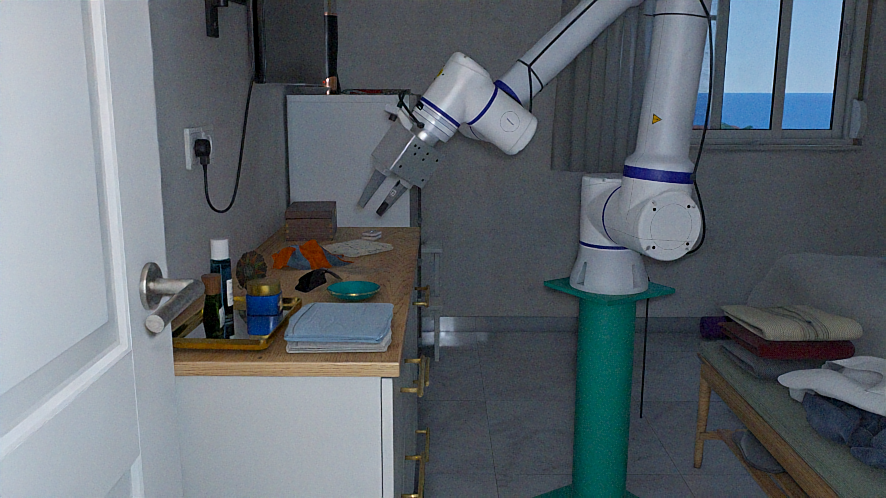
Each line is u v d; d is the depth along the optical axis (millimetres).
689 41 1657
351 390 1224
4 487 558
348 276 1759
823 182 3872
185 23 1533
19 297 579
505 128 1607
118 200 756
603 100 3662
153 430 847
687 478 2510
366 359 1220
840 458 1709
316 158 2506
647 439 2789
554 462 2614
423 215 3910
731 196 3887
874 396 1679
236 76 1914
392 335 1339
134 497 812
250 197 2058
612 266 1910
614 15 1772
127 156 774
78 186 673
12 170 569
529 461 2621
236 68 1914
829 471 1664
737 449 2387
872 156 3845
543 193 3886
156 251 854
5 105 560
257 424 1236
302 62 1719
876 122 3811
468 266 3963
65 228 650
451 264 3961
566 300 3999
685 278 3974
